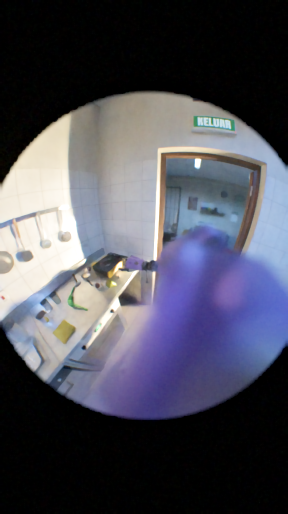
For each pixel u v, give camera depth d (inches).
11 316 11.17
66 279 33.37
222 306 2.25
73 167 23.93
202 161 73.62
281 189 12.08
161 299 2.75
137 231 41.33
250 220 24.49
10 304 11.94
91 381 18.51
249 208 24.01
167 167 108.54
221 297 2.53
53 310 21.06
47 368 7.64
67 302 24.89
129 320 53.71
